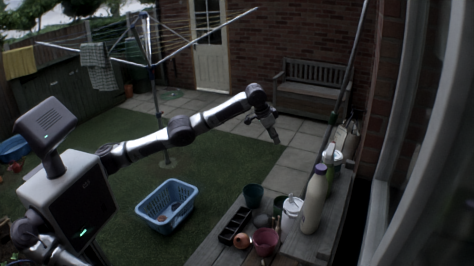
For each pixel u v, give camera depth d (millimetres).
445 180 306
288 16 3843
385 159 903
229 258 1060
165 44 5362
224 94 5211
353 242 777
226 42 4633
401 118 804
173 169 3081
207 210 2469
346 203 943
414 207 353
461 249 1095
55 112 676
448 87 260
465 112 254
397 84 785
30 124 580
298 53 4066
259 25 4162
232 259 1055
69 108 4059
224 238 1104
